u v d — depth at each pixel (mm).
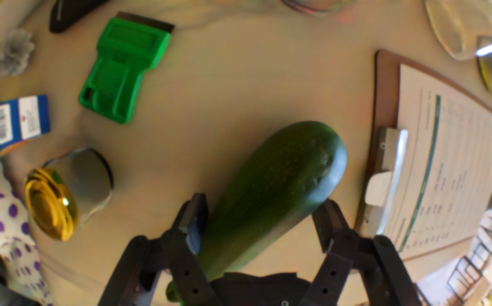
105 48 87
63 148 121
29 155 116
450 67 103
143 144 130
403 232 181
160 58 102
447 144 137
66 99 103
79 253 173
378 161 139
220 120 128
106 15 78
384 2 83
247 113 127
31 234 159
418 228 181
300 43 106
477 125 125
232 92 120
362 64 112
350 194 160
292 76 117
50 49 76
